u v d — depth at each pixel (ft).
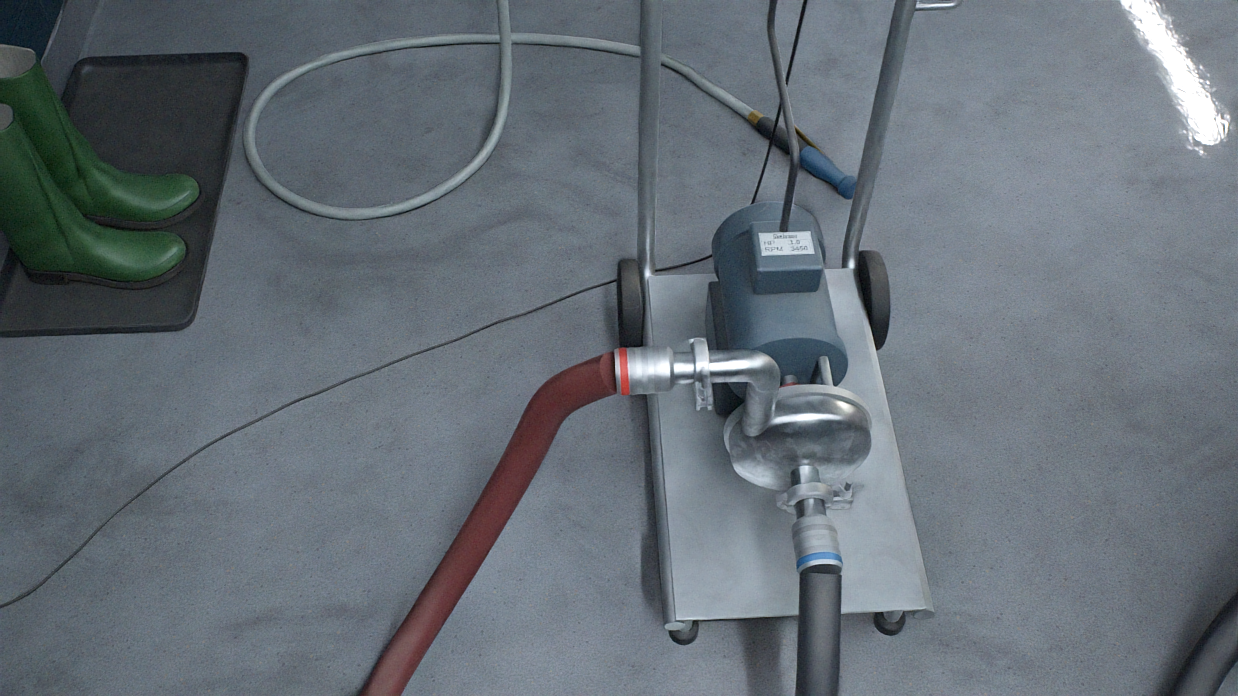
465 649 5.412
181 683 5.318
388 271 6.797
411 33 8.101
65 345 6.480
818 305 5.118
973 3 8.283
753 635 5.448
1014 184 7.206
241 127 7.535
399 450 6.063
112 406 6.234
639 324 6.005
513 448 4.797
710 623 5.485
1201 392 6.267
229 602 5.556
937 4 5.013
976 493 5.899
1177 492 5.899
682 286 6.145
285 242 6.936
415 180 7.242
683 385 5.763
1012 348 6.448
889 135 7.472
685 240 6.936
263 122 7.563
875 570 5.161
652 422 5.677
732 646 5.416
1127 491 5.904
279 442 6.094
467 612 5.522
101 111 7.612
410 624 5.112
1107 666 5.353
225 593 5.584
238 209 7.099
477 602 5.552
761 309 5.085
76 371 6.373
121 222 6.937
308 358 6.421
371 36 8.083
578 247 6.905
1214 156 7.348
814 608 4.487
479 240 6.941
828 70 7.853
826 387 4.730
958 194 7.156
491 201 7.132
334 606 5.542
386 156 7.371
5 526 5.803
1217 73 7.823
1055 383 6.305
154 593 5.585
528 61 7.919
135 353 6.445
